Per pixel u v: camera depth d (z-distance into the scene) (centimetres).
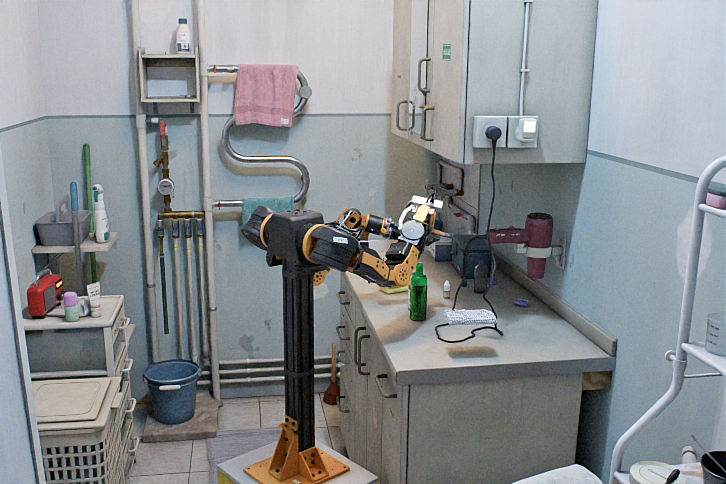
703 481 125.3
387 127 341.3
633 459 183.4
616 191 188.5
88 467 224.5
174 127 325.3
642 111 174.9
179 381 317.5
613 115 188.7
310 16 323.6
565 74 197.3
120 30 311.8
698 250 124.5
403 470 190.1
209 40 319.0
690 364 158.5
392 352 192.8
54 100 314.2
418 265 213.6
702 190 122.0
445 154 210.2
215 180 334.0
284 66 318.0
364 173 344.8
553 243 228.3
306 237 184.0
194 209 335.6
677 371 130.2
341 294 293.1
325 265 185.2
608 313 194.6
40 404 230.8
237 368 357.7
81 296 290.7
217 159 331.9
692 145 155.6
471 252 255.7
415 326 212.0
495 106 196.2
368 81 334.8
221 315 349.9
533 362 187.1
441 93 212.2
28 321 256.4
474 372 184.9
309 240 184.3
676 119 161.1
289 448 203.3
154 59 315.9
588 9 194.0
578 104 199.9
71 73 312.7
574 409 194.1
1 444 76.4
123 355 278.9
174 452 309.2
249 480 205.2
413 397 185.2
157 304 343.4
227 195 336.6
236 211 339.1
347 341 280.2
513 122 194.6
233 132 330.2
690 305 126.9
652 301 173.1
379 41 331.2
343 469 209.6
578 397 193.4
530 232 216.3
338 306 358.6
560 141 201.7
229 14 317.7
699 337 155.1
